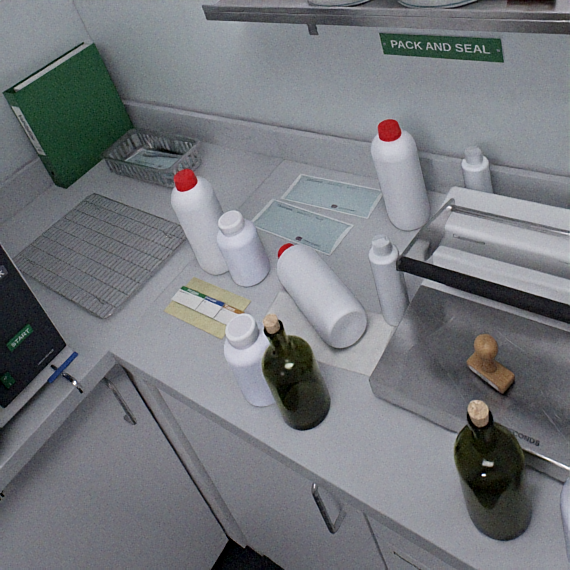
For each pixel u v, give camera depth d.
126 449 1.247
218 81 1.557
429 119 1.217
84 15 1.760
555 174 1.117
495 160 1.180
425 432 0.853
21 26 1.637
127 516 1.261
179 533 1.387
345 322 0.972
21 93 1.549
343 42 1.240
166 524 1.352
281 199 1.385
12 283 0.999
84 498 1.173
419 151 1.261
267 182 1.455
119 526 1.246
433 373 0.877
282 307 1.112
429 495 0.783
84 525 1.177
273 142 1.507
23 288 1.015
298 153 1.472
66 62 1.647
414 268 0.879
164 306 1.193
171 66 1.643
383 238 0.964
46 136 1.612
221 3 1.149
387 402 0.905
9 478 0.993
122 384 1.227
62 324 1.224
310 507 1.072
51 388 1.092
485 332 0.911
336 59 1.276
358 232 1.229
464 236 0.997
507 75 1.061
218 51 1.491
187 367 1.054
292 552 1.312
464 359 0.883
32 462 1.079
